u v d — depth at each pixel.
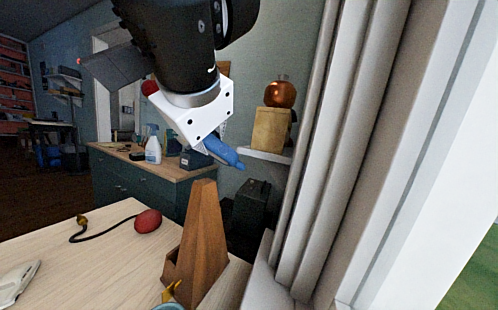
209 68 0.096
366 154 0.136
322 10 0.656
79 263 0.229
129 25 0.063
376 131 0.127
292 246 0.192
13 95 2.657
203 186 0.199
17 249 0.228
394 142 0.101
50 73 1.802
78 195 1.346
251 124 0.894
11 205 1.050
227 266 0.278
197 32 0.071
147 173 0.724
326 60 0.163
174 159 0.951
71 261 0.229
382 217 0.106
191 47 0.075
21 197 1.158
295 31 0.718
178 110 0.113
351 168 0.142
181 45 0.071
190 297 0.190
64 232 0.280
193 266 0.192
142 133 1.368
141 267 0.244
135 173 0.775
